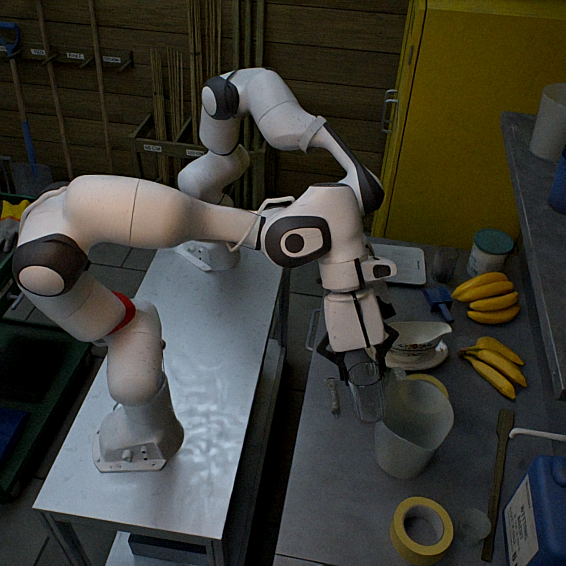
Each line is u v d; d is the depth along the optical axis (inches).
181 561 70.61
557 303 37.64
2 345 96.01
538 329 59.48
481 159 67.45
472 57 59.94
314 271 120.19
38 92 122.13
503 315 61.48
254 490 78.65
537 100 61.68
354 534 45.21
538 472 39.98
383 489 48.03
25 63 118.09
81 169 133.94
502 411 53.66
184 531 49.39
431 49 60.15
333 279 38.22
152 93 117.36
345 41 103.30
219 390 60.30
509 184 68.96
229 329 66.65
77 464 53.74
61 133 121.20
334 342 39.90
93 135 126.94
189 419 57.62
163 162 122.06
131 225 35.00
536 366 58.12
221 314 68.38
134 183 34.96
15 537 78.62
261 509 82.34
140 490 52.01
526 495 41.18
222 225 40.08
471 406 54.36
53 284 34.88
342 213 36.93
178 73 112.08
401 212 74.47
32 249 34.09
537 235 42.95
